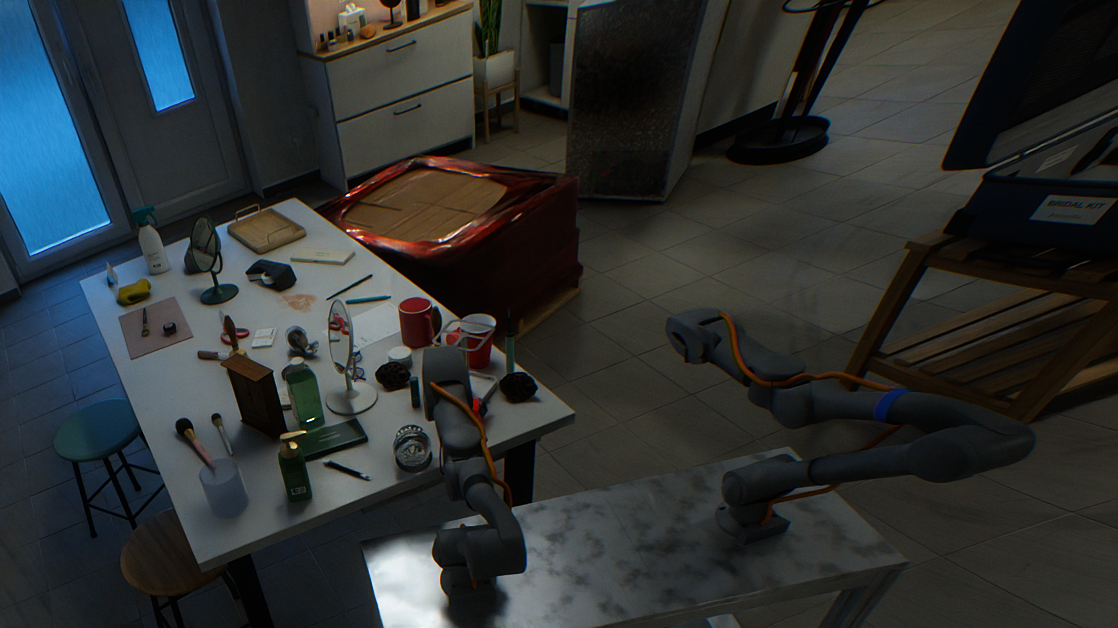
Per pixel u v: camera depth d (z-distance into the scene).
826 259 2.601
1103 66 1.669
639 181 3.195
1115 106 1.676
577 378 2.585
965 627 1.612
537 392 1.499
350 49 3.632
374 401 1.626
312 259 2.147
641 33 2.791
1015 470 1.830
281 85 4.044
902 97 3.156
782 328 2.433
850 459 0.974
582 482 2.266
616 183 3.248
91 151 4.207
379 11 3.848
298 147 4.290
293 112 4.168
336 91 3.772
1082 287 1.609
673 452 2.227
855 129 3.112
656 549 1.284
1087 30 1.620
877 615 1.690
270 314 2.023
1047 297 2.174
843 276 2.513
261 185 4.450
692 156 3.399
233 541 1.482
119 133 4.214
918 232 2.543
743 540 1.224
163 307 2.235
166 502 2.815
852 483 1.948
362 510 1.604
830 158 3.026
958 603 1.651
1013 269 1.687
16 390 3.769
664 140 3.000
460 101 3.941
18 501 3.116
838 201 2.810
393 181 3.012
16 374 3.889
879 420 0.912
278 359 1.861
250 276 2.165
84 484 3.048
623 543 1.316
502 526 0.946
